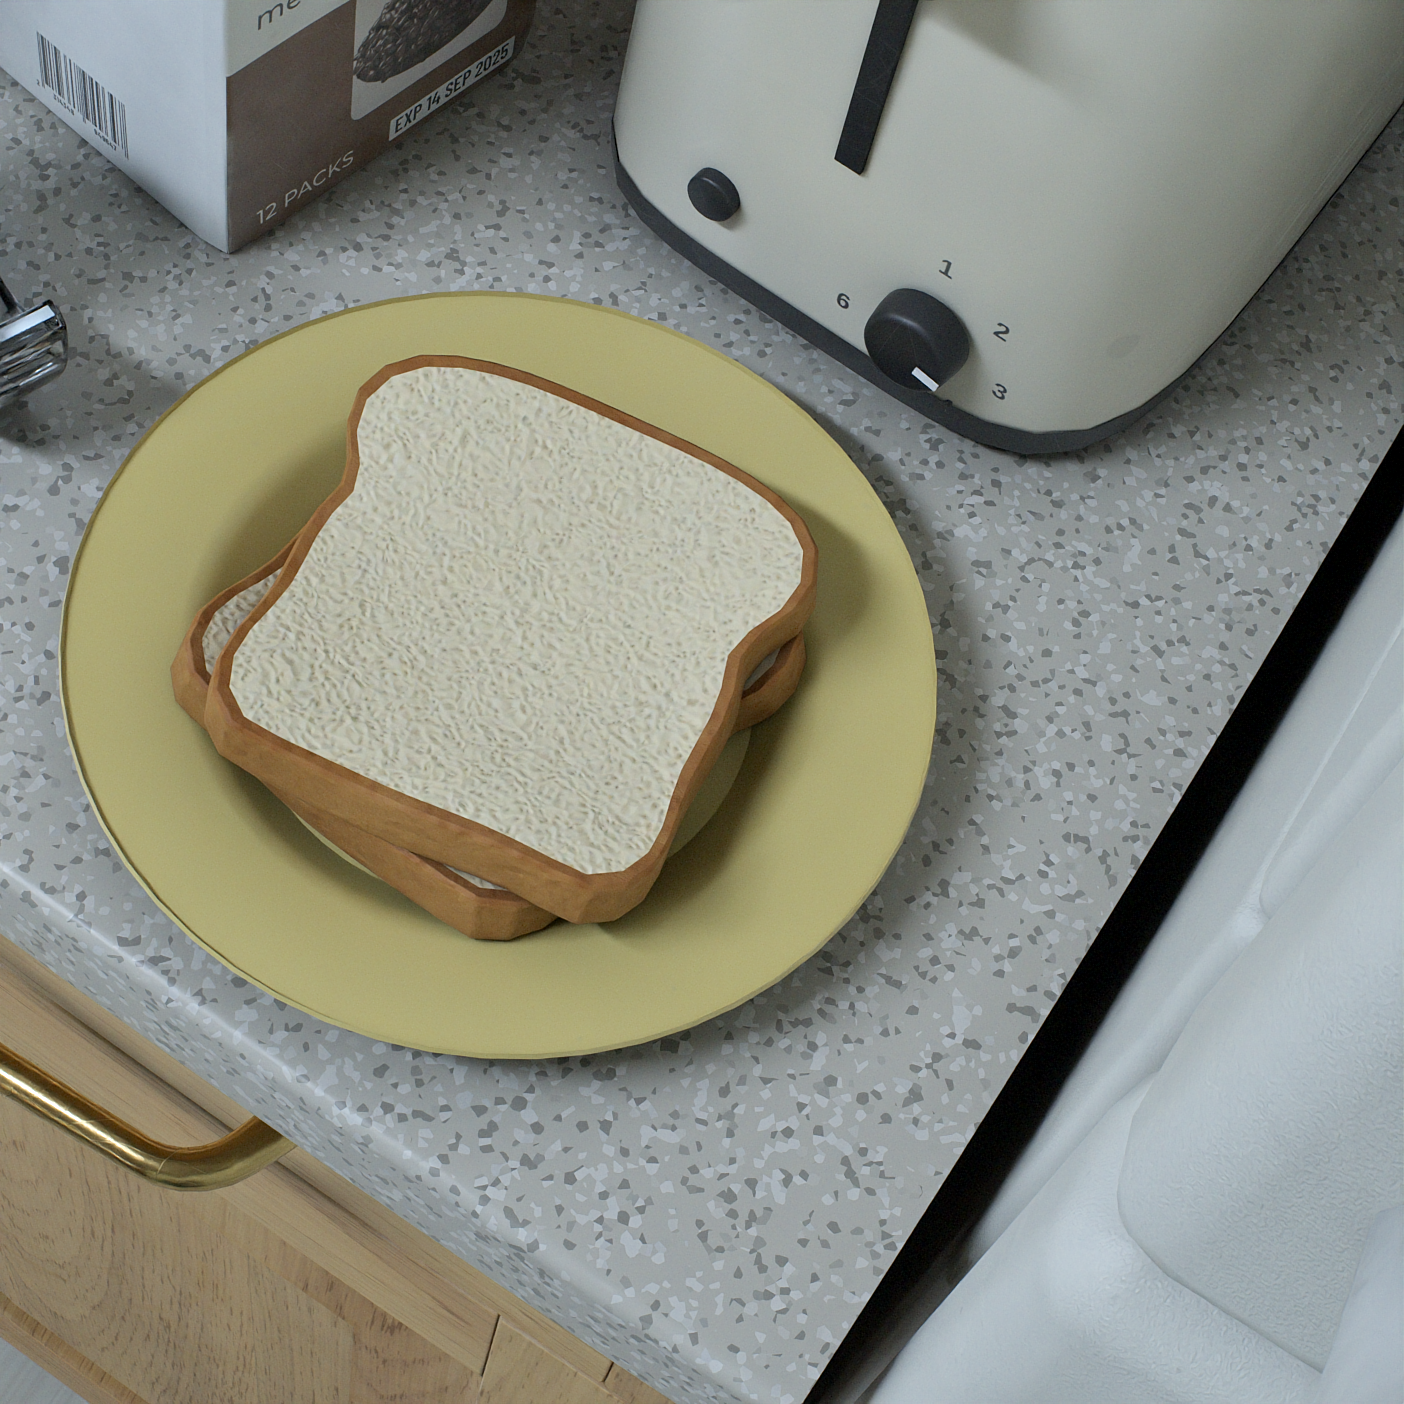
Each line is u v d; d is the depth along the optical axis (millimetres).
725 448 571
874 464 595
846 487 568
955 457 600
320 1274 762
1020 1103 704
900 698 543
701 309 611
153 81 563
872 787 532
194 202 588
